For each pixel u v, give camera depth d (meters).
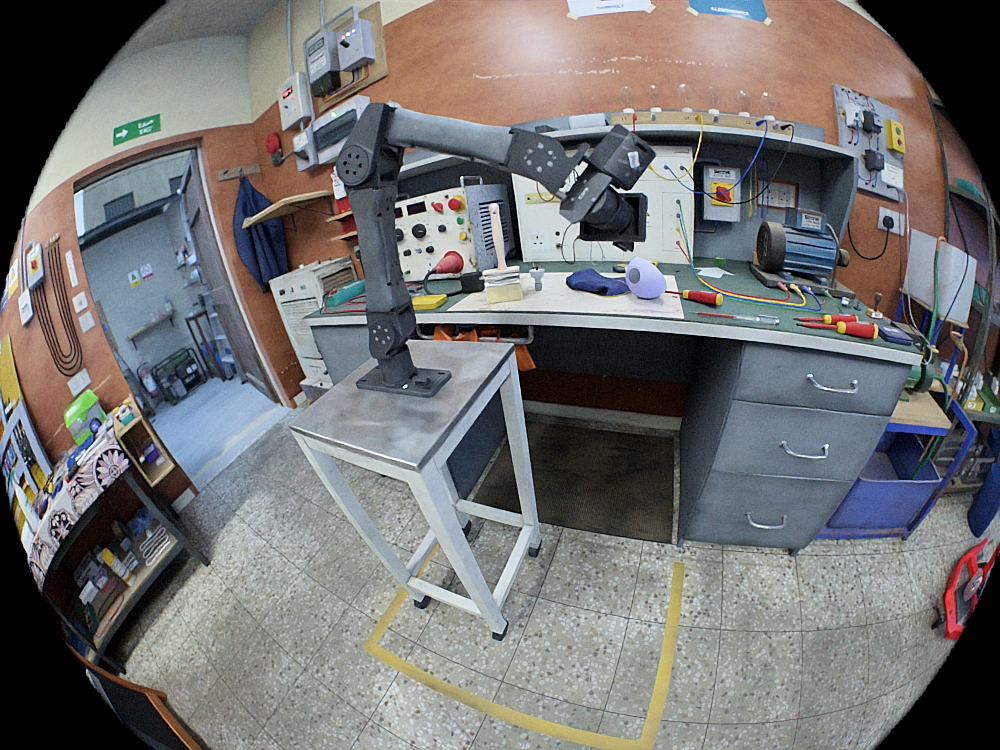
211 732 0.372
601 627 0.812
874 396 0.466
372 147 0.340
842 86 0.428
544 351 1.508
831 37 0.318
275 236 1.735
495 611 0.719
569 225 0.995
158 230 2.410
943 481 0.462
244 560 1.070
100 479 0.569
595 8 0.661
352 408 0.541
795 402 0.571
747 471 0.711
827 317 0.489
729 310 0.599
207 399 2.608
